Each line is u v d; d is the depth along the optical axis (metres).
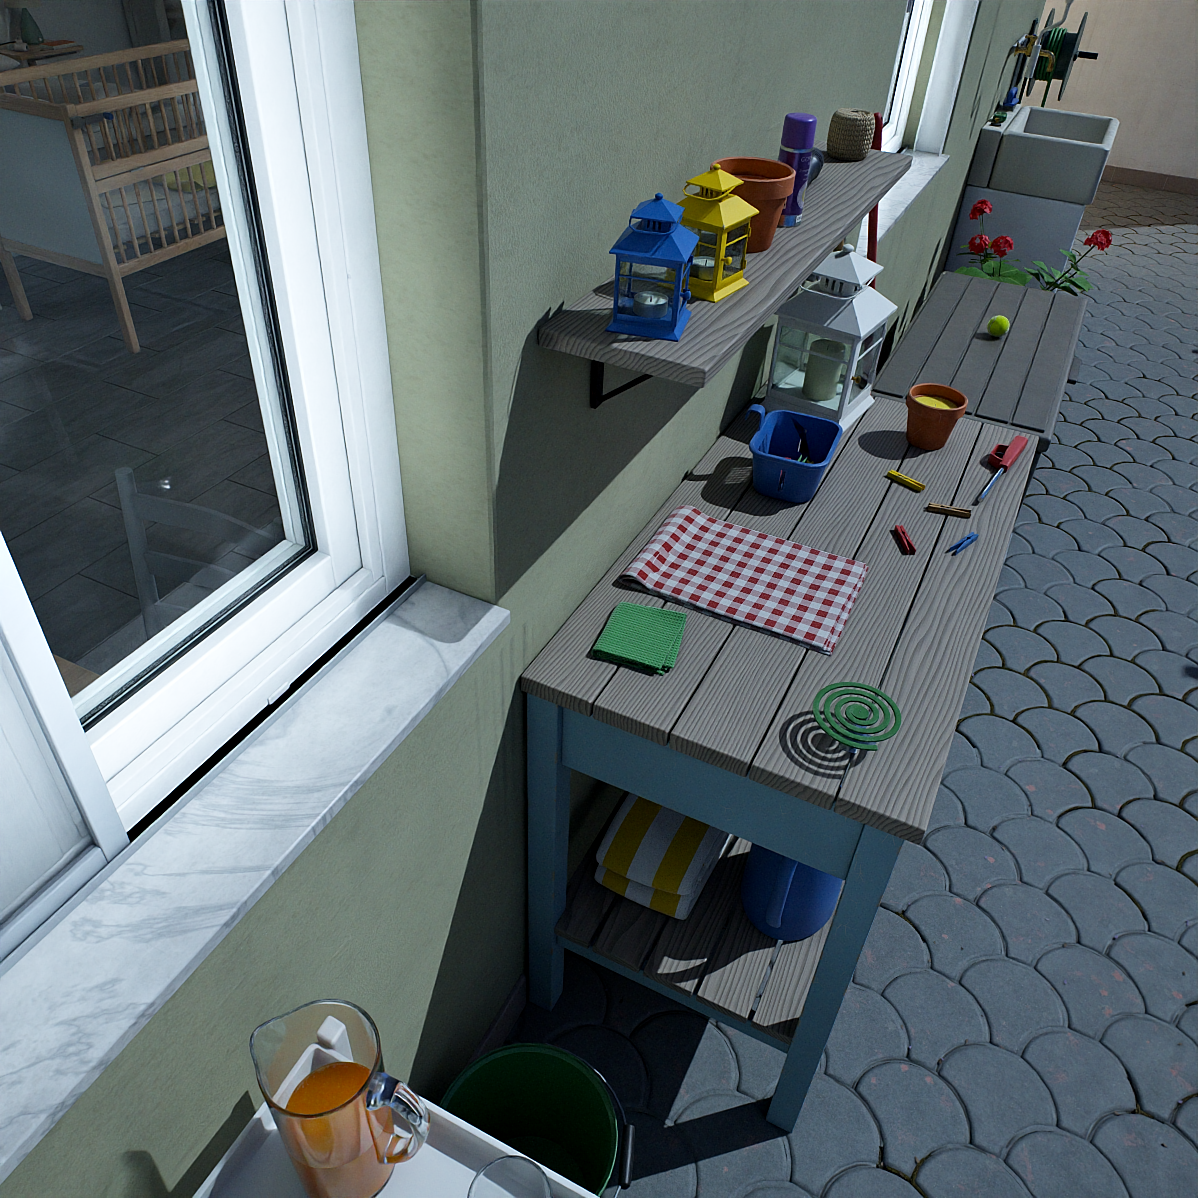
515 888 1.616
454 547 1.173
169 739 0.935
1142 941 2.036
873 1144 1.697
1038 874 2.157
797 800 1.251
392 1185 0.886
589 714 1.312
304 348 0.954
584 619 1.430
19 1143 0.698
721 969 1.636
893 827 1.175
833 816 1.238
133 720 0.902
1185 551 3.179
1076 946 2.023
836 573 1.534
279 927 0.971
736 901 2.067
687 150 1.297
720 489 1.726
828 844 1.271
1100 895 2.121
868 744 1.259
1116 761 2.434
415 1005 1.371
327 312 0.968
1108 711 2.574
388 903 1.185
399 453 1.126
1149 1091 1.791
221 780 0.962
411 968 1.316
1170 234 5.800
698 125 1.304
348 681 1.079
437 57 0.839
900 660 1.391
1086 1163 1.688
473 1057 1.682
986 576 1.559
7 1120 0.708
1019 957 1.994
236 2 0.767
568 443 1.243
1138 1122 1.746
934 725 1.292
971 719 2.527
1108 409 3.957
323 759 0.989
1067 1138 1.719
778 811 1.278
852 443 1.878
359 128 0.899
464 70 0.835
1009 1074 1.804
